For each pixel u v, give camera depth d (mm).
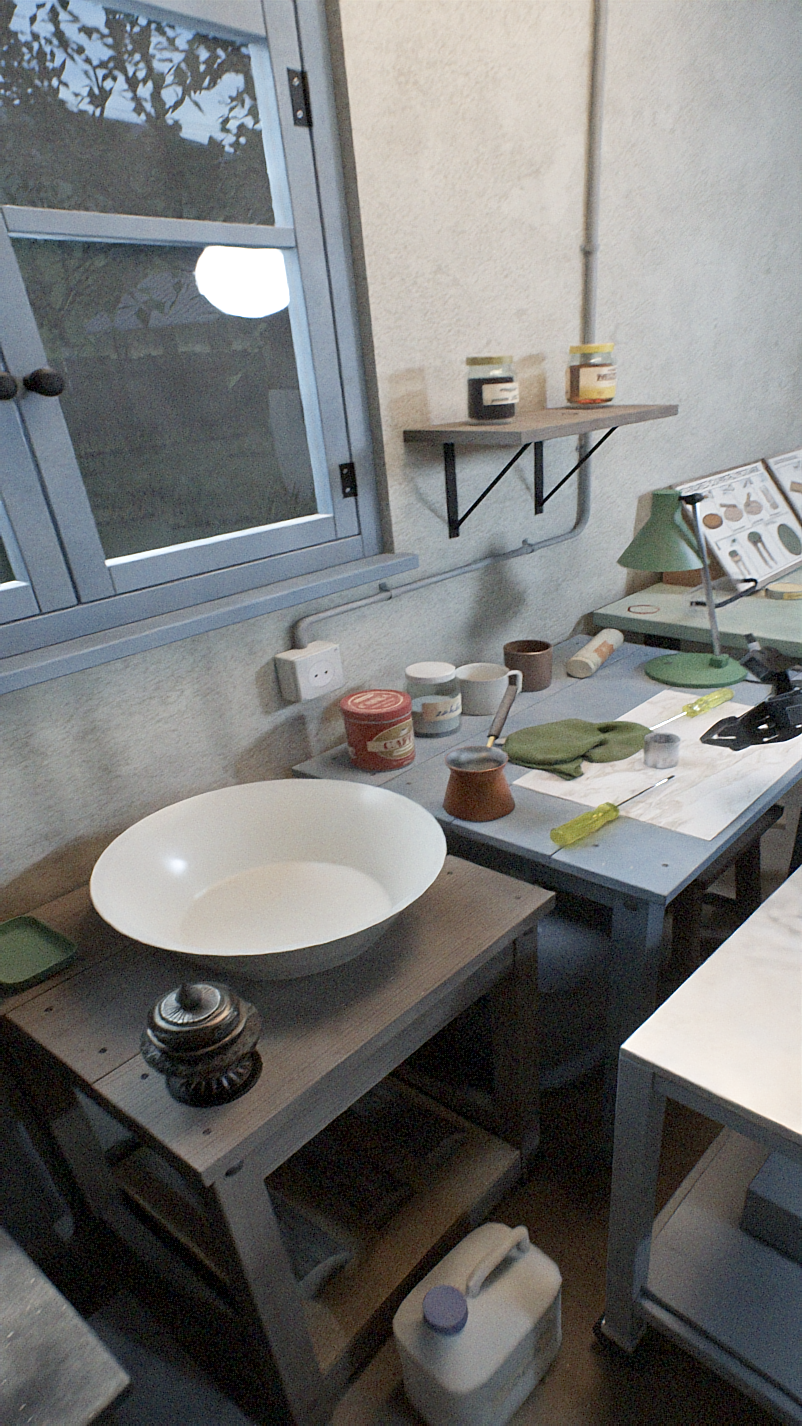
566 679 1581
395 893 1031
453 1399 963
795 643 1582
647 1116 817
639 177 1510
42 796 1035
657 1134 858
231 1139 738
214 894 1074
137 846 1026
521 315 1397
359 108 1061
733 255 1832
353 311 1173
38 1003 909
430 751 1331
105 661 1006
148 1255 1178
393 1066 926
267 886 1084
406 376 1255
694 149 1605
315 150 1057
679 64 1493
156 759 1142
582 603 1828
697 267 1742
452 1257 1068
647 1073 786
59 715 1018
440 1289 986
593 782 1206
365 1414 1075
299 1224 1143
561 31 1268
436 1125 1264
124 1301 1210
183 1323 1180
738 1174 1133
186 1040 726
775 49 1695
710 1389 1082
